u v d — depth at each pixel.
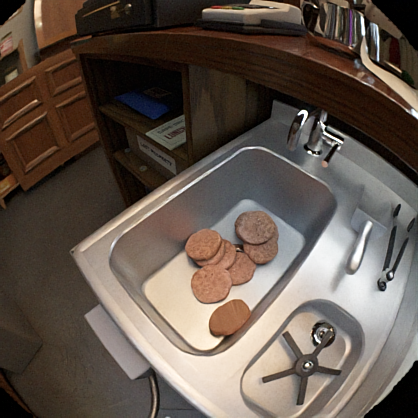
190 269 0.442
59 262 1.141
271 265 0.440
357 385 0.151
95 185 1.534
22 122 1.134
